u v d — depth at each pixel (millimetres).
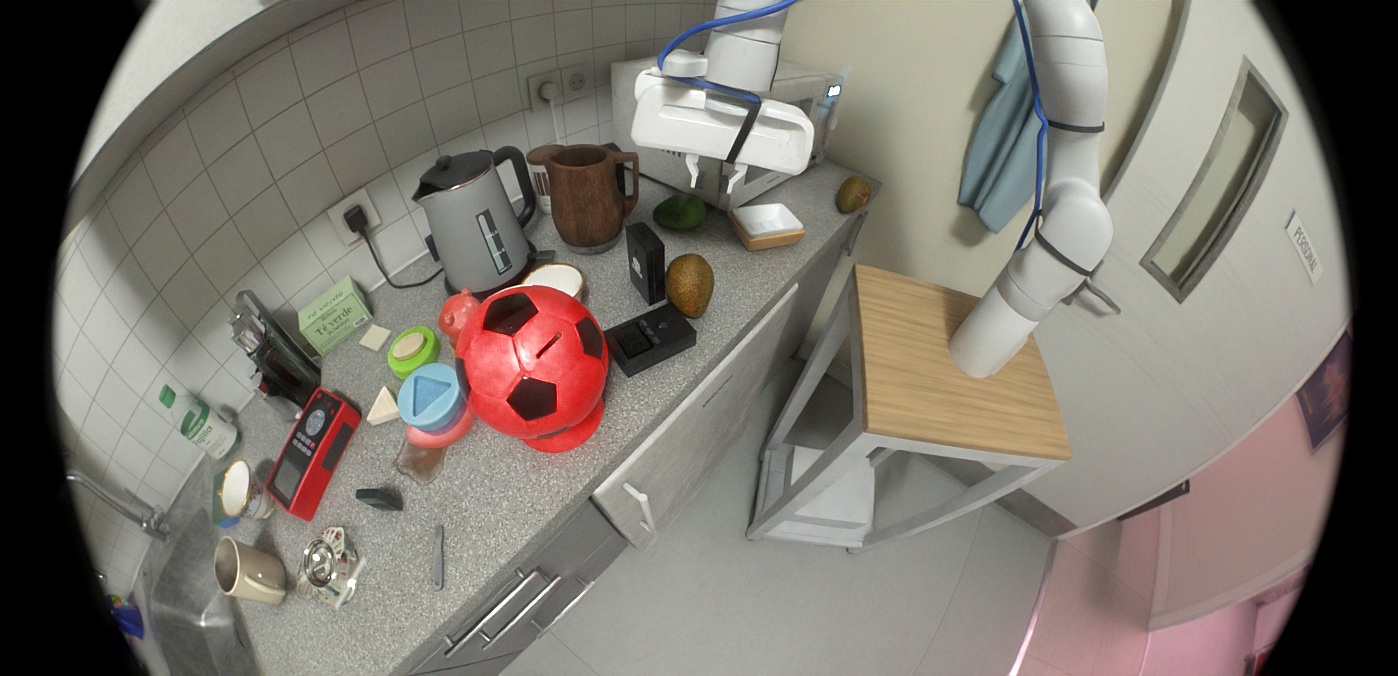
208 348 276
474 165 434
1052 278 337
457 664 451
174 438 207
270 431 361
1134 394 615
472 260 497
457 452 409
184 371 229
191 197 171
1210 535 545
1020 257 367
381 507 331
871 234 1109
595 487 434
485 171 441
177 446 214
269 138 262
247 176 256
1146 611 715
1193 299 382
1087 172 276
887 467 1367
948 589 1043
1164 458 577
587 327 352
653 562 1114
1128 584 863
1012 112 598
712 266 654
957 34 572
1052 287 343
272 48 180
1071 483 913
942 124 754
